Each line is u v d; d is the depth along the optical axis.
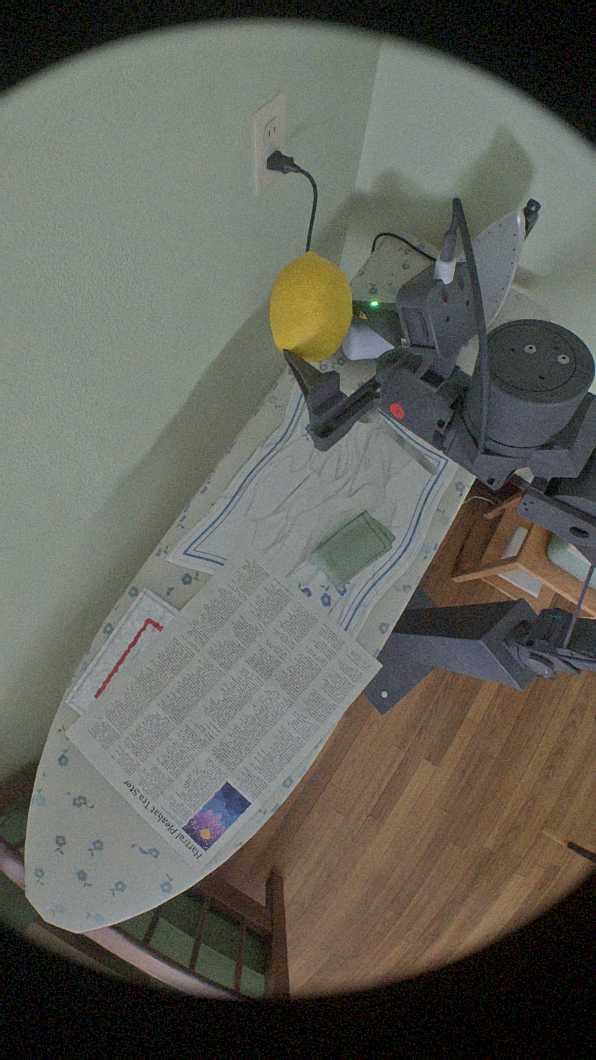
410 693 1.373
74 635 0.877
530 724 1.337
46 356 0.407
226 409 0.931
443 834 1.255
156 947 0.802
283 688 0.581
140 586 0.622
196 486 1.044
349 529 0.623
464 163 0.669
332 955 1.156
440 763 1.314
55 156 0.288
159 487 0.845
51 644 0.797
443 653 0.851
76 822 0.540
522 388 0.211
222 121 0.413
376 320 0.372
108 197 0.357
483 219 0.740
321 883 1.225
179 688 0.583
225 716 0.573
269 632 0.603
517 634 0.613
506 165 0.628
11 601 0.591
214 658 0.593
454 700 1.364
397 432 0.678
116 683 0.585
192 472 0.964
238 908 0.975
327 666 0.590
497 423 0.234
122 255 0.416
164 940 0.811
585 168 0.545
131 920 0.822
